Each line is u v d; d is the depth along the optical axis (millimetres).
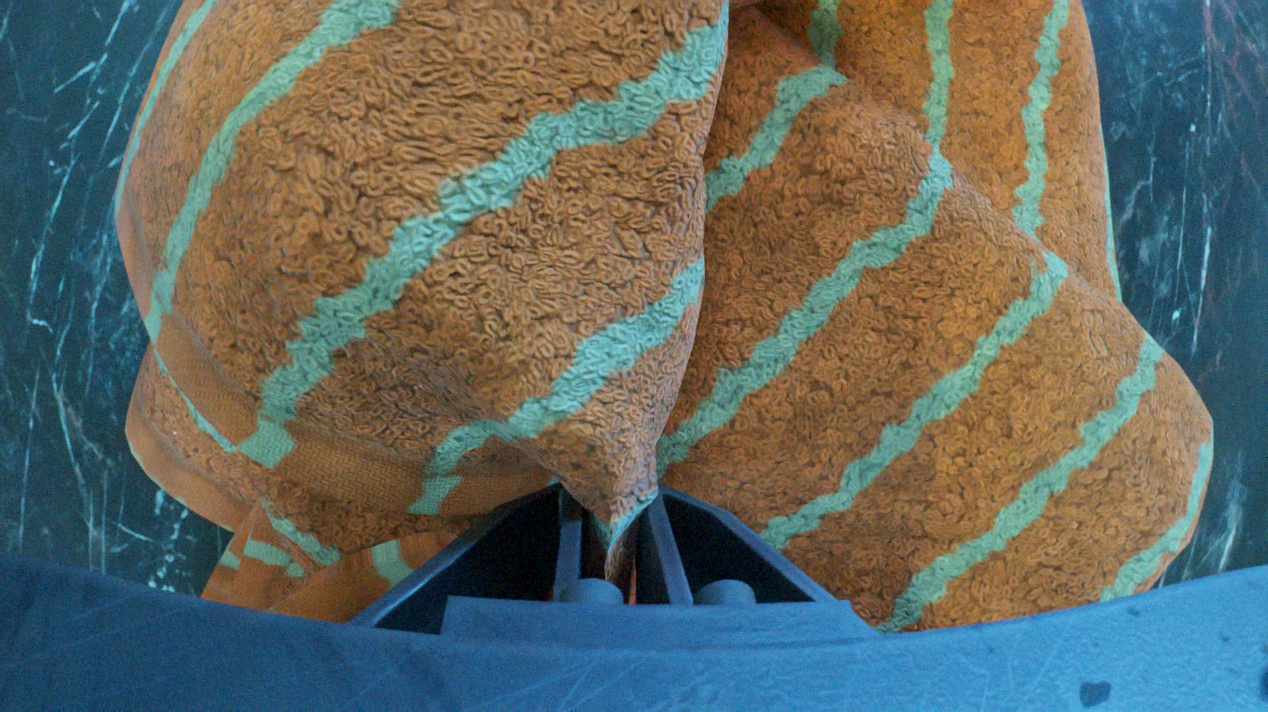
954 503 95
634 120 67
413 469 84
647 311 76
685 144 70
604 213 69
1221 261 148
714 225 95
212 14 64
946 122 107
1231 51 143
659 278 76
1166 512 82
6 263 104
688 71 67
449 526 95
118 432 112
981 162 109
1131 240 141
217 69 62
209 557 118
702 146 72
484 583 81
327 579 81
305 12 59
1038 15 101
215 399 73
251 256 63
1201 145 143
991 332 90
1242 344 153
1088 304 88
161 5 104
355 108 60
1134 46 137
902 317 93
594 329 72
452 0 59
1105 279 108
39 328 107
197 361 71
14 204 103
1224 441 155
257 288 65
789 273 95
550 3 61
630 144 68
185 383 74
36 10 99
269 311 66
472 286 65
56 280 107
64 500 111
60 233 106
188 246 66
